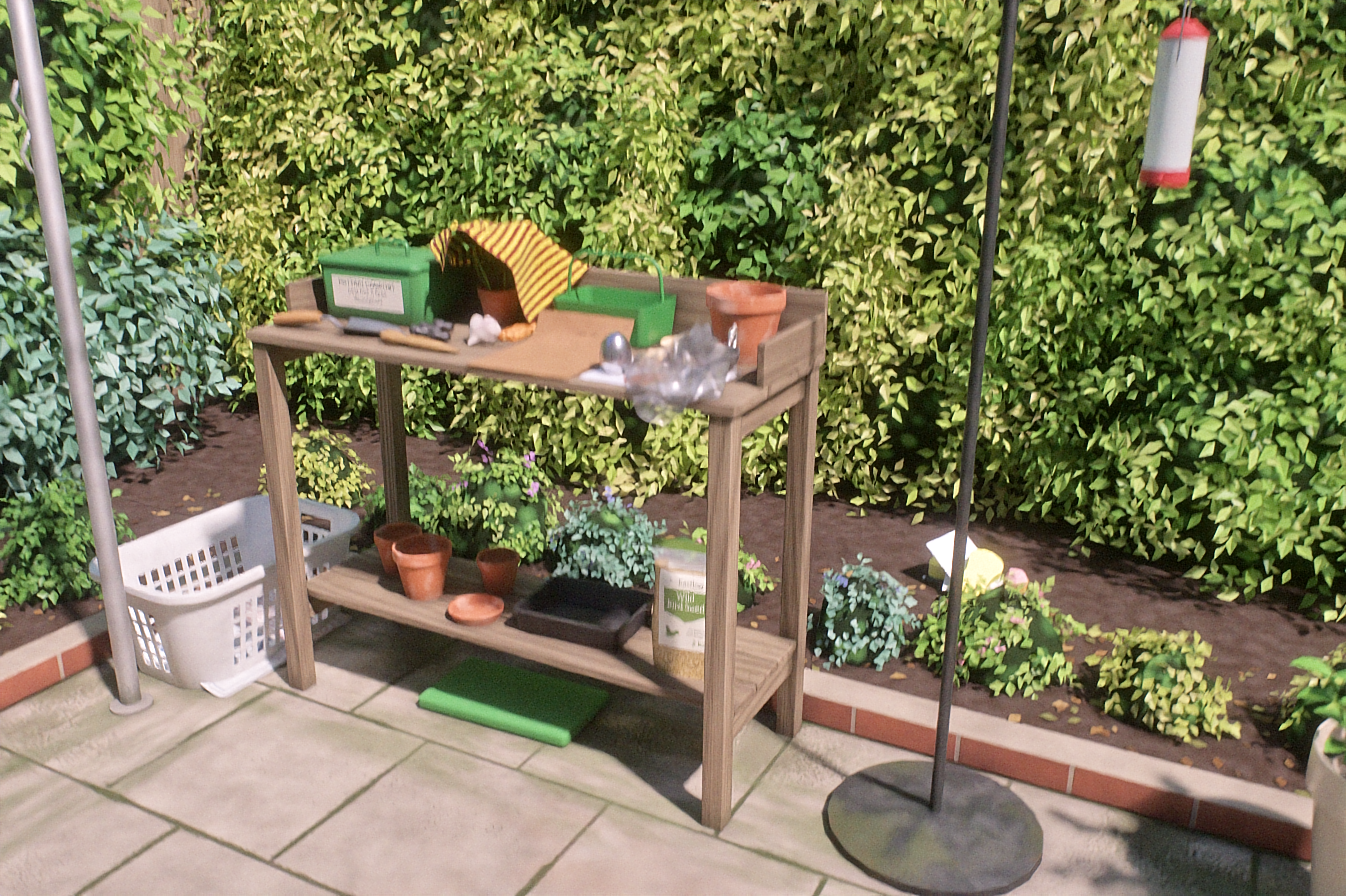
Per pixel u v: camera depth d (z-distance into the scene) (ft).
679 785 7.589
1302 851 6.903
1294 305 9.154
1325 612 9.184
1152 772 7.348
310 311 8.289
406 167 13.811
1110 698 8.135
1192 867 6.856
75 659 8.861
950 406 11.032
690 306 7.685
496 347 7.459
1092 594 9.983
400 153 13.749
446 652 9.257
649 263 11.342
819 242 11.929
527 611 7.844
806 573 7.799
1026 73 9.894
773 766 7.801
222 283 15.146
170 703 8.499
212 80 15.220
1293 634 9.313
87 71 11.630
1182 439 10.028
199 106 11.999
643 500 11.824
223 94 15.533
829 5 11.222
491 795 7.471
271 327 7.944
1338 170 9.493
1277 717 8.130
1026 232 10.300
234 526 9.856
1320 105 9.248
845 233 10.914
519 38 13.291
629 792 7.513
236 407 15.077
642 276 7.794
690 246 12.125
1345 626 9.452
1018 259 10.344
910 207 10.709
